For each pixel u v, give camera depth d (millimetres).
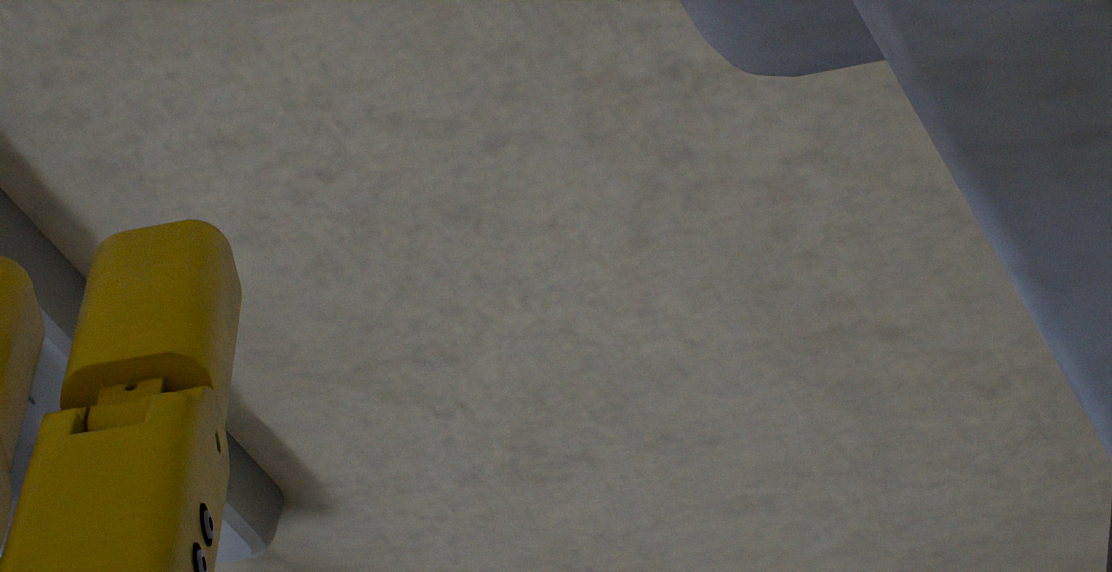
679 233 355
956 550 402
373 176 357
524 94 339
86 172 368
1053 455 379
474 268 369
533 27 329
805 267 356
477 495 414
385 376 393
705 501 404
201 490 237
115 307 262
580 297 370
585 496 409
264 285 381
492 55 334
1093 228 218
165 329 256
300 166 358
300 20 335
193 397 246
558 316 374
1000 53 204
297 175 360
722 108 334
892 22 204
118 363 252
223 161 360
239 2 335
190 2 336
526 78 336
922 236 346
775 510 402
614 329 374
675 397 384
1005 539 397
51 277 381
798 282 358
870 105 329
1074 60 203
